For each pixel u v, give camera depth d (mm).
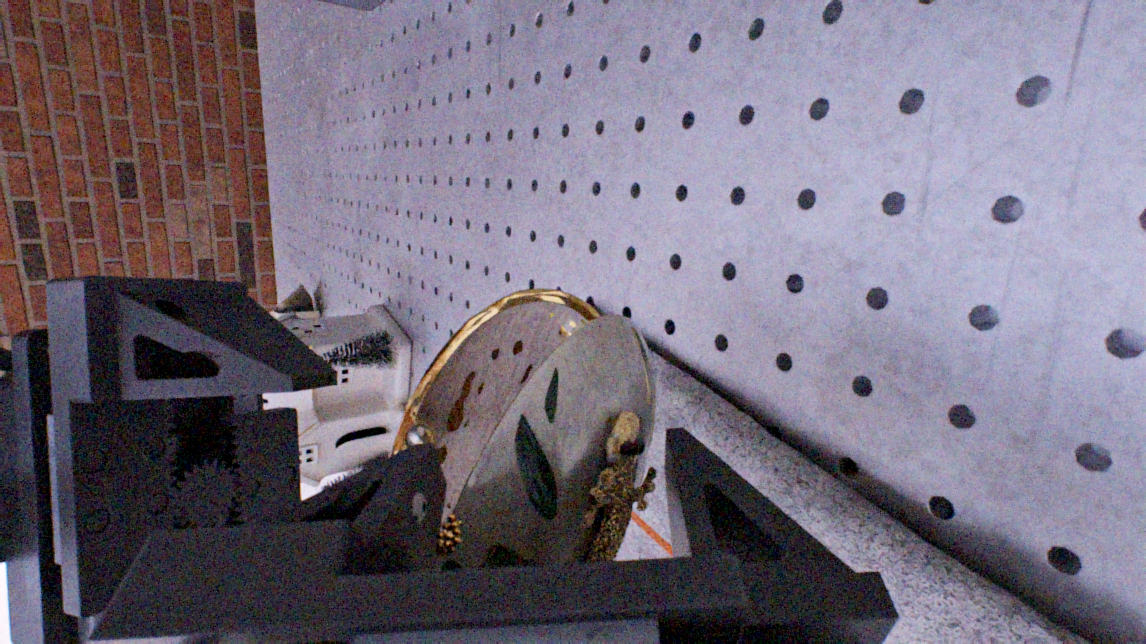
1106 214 117
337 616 76
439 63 363
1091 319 121
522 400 119
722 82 190
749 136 184
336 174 588
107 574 154
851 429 166
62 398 147
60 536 150
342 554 84
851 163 158
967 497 143
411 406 163
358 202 534
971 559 144
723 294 199
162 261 1936
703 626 78
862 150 156
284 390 154
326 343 452
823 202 166
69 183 1756
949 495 147
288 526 87
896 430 156
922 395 150
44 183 1724
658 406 218
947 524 148
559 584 78
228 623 76
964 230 138
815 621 96
